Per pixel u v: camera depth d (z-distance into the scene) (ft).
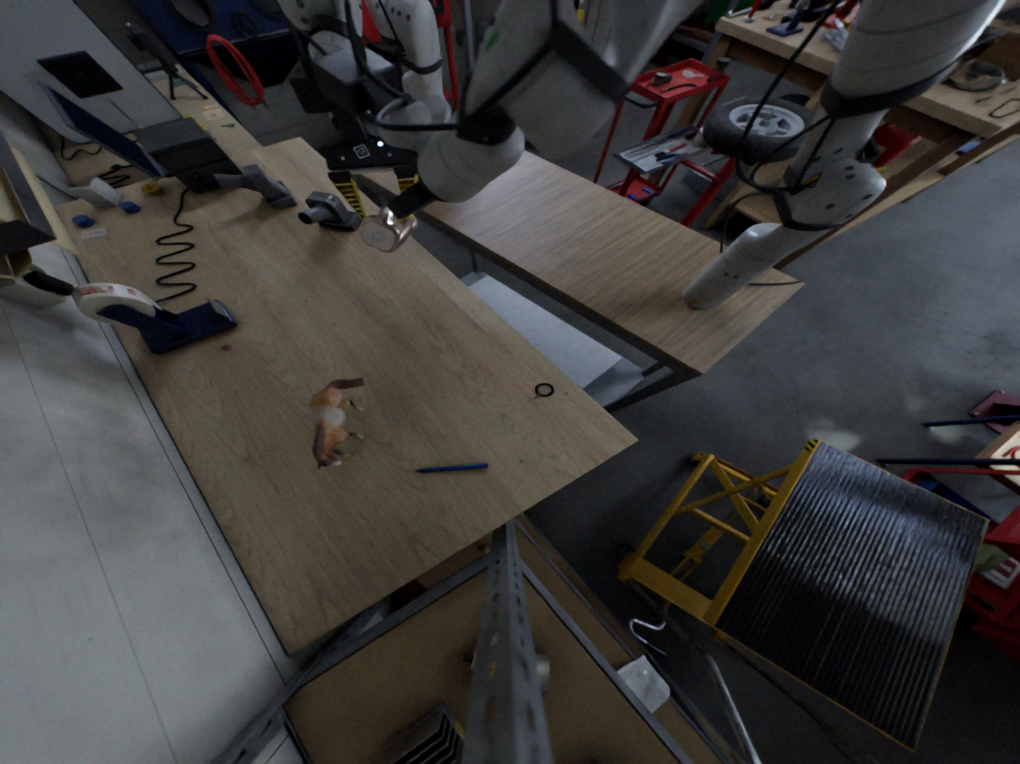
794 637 2.276
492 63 0.657
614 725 1.328
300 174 2.986
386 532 1.766
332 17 1.268
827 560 2.477
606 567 4.194
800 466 2.809
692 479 4.222
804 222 1.437
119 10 4.763
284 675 1.473
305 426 2.005
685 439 4.906
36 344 1.711
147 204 2.798
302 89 1.100
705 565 4.217
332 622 1.598
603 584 4.116
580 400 2.099
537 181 2.802
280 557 1.711
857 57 0.904
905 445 4.910
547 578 2.628
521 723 0.567
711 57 4.850
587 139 0.789
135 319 1.906
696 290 2.152
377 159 1.545
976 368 5.475
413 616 1.472
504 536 1.898
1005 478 3.753
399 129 0.854
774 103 3.932
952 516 2.619
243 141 3.795
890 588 2.408
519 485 1.876
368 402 2.075
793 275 6.272
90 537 1.273
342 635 1.747
